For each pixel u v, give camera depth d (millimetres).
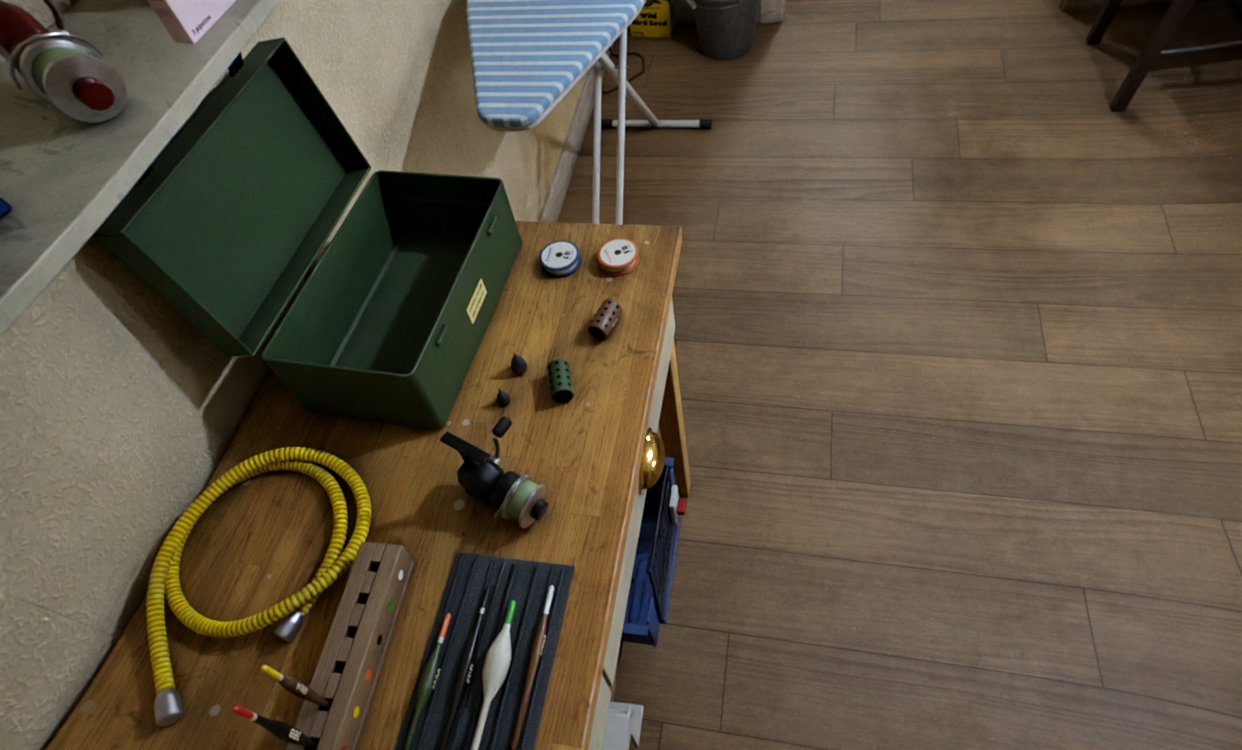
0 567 801
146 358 937
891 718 1492
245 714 663
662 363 1191
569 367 1044
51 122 712
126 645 906
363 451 1025
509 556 911
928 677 1527
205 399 1035
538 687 817
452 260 1213
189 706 855
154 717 853
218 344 966
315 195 1120
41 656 851
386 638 855
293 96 1081
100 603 906
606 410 1016
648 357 1060
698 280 2215
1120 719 1454
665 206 2415
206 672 874
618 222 2043
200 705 854
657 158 2555
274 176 1051
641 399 1020
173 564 944
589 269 1173
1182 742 1430
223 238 976
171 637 904
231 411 1085
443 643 857
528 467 979
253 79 1019
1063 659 1519
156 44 779
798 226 2293
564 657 835
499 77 1365
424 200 1188
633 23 2947
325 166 1138
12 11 687
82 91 669
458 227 1231
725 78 2767
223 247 976
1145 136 2334
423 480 987
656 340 1076
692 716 1535
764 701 1535
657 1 2847
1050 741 1443
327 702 785
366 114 1366
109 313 885
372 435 1038
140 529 948
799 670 1561
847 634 1591
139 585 954
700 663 1591
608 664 938
